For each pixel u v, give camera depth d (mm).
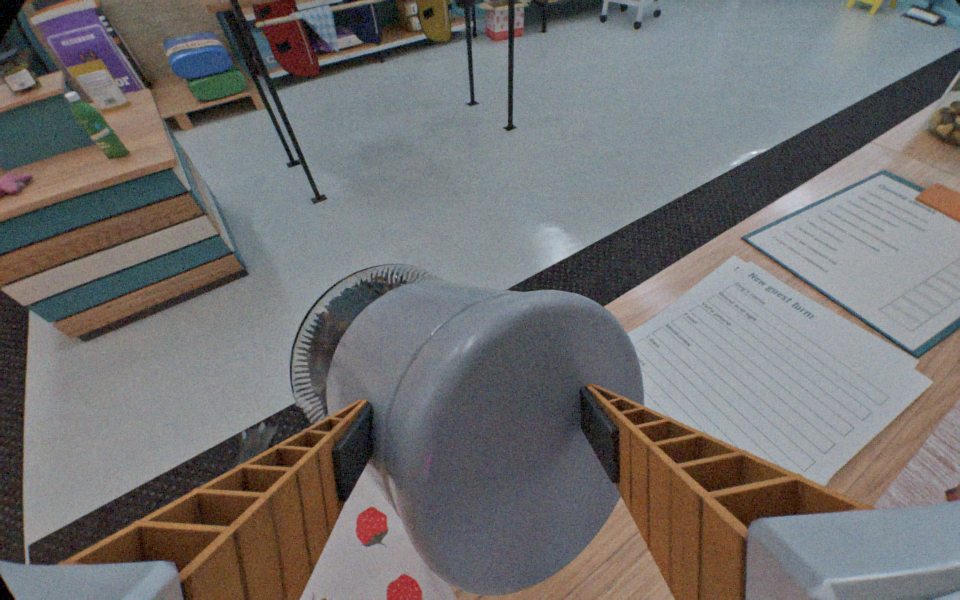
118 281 1560
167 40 2712
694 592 62
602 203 2125
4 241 1289
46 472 1314
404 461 97
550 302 113
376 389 122
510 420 109
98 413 1444
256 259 1933
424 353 112
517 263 1862
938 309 463
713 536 56
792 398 398
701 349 437
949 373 415
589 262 1849
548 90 3002
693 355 433
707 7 4104
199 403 1458
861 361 422
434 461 97
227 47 3132
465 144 2545
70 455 1349
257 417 1417
